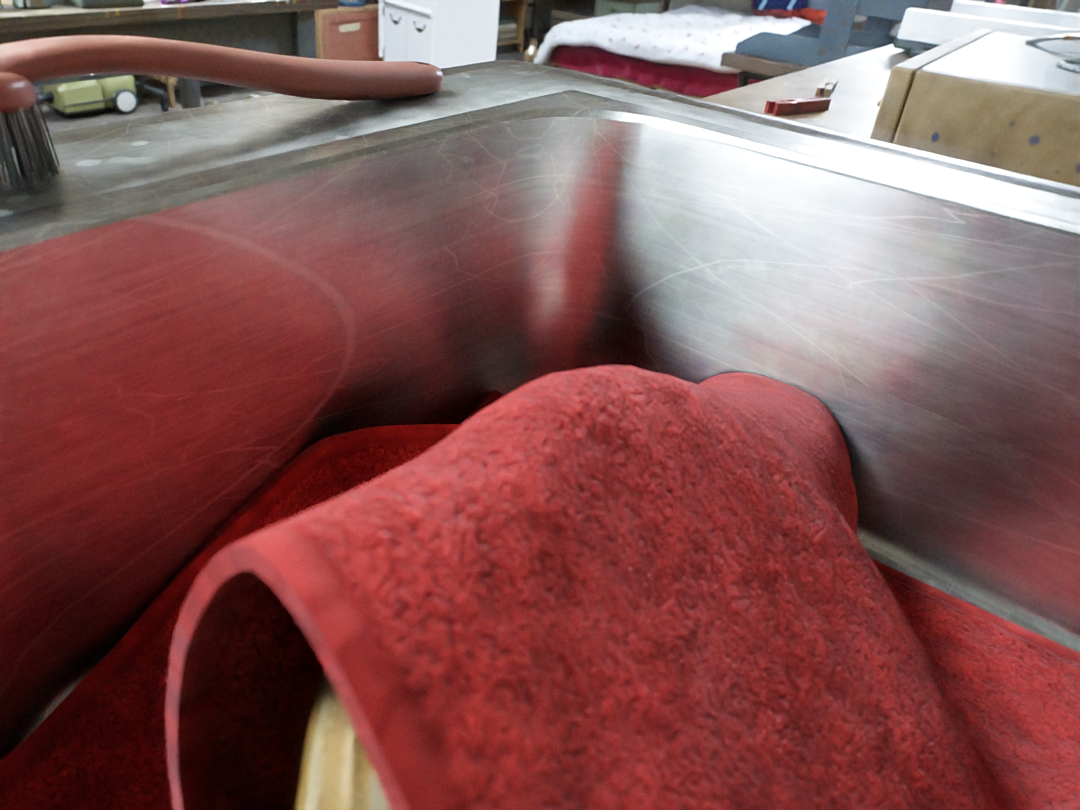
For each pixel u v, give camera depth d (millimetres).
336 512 119
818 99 646
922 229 280
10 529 214
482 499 130
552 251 374
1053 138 468
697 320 354
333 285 281
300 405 287
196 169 244
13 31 1376
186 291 235
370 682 101
